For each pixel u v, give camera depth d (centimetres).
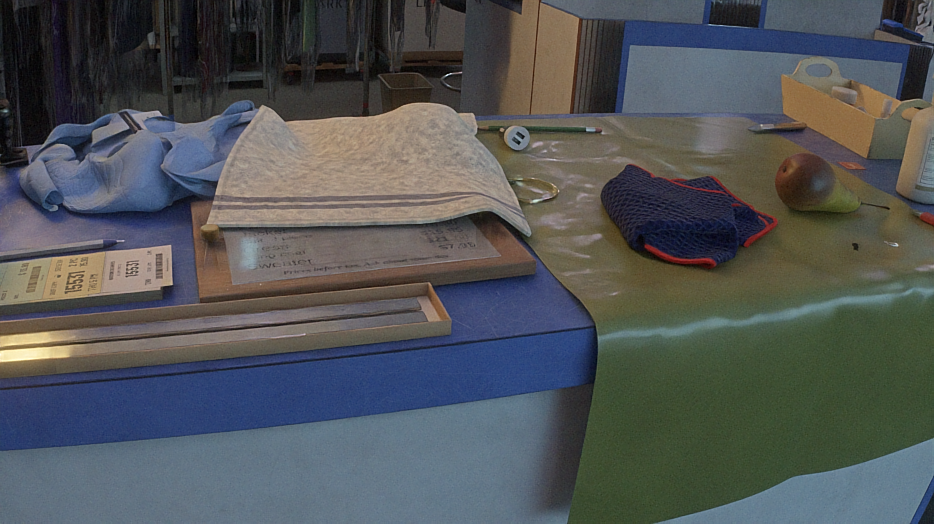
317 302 62.4
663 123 116.7
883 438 81.1
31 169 78.1
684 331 64.8
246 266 64.4
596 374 63.0
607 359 63.0
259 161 83.5
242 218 71.3
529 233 75.7
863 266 73.9
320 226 72.2
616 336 62.9
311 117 424.0
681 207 77.0
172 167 76.9
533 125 110.7
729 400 69.1
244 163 81.3
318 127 102.1
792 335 68.6
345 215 73.1
